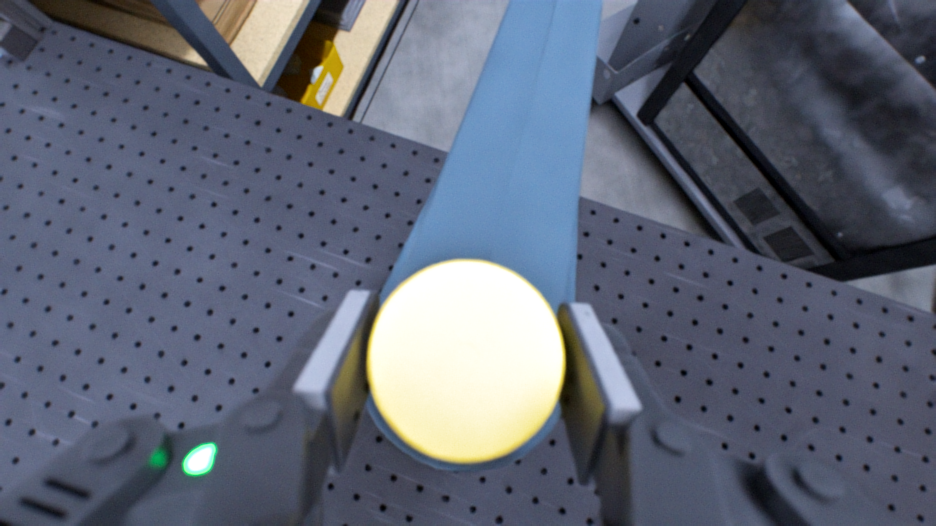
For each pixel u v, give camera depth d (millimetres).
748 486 59
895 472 346
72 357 364
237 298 377
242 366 363
